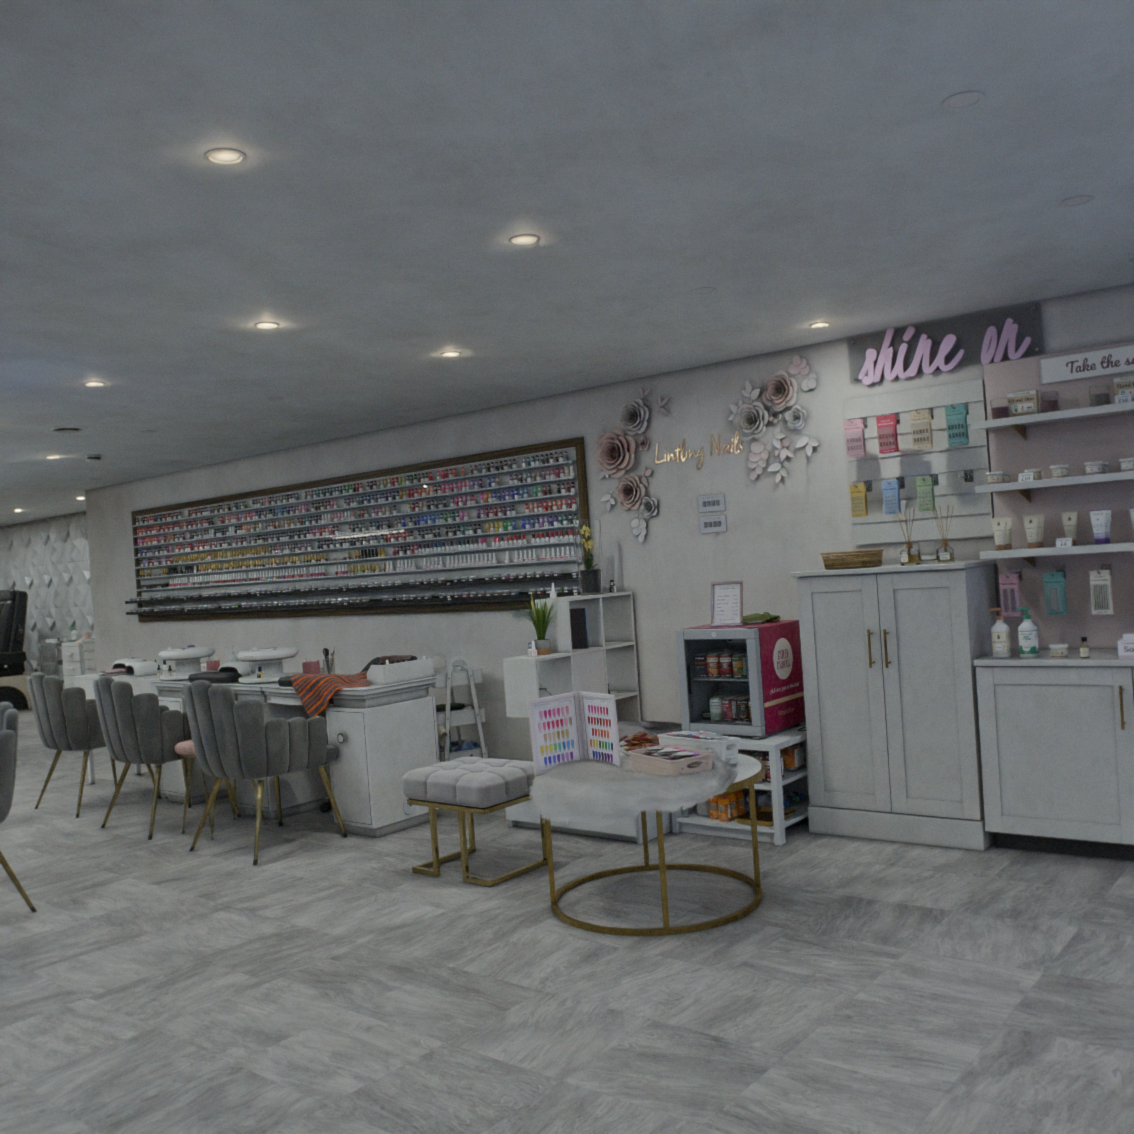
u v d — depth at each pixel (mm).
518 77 2132
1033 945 3328
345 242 3122
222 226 2896
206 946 3869
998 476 4457
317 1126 2526
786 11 1930
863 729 4720
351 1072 2802
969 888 3929
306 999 3320
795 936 3583
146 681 6721
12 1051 3032
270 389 5425
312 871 4800
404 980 3432
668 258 3536
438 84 2138
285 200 2735
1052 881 3926
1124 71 2258
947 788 4489
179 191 2610
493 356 4993
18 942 4020
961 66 2200
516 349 4868
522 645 6521
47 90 2018
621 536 6014
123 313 3720
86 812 6399
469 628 6801
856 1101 2471
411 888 4445
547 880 4433
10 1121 2613
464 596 6683
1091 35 2082
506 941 3736
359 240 3113
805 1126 2380
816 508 5255
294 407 6046
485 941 3750
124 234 2893
